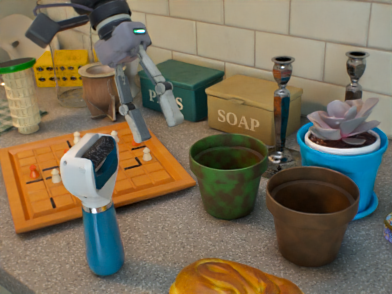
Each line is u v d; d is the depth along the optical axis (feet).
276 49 3.253
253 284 1.790
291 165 2.674
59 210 2.411
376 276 1.988
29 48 4.669
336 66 3.028
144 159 2.770
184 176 2.610
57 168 2.742
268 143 2.981
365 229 2.253
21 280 2.056
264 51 3.318
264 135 2.978
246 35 3.363
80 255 2.179
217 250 2.169
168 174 2.635
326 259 2.029
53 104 3.717
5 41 4.538
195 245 2.205
